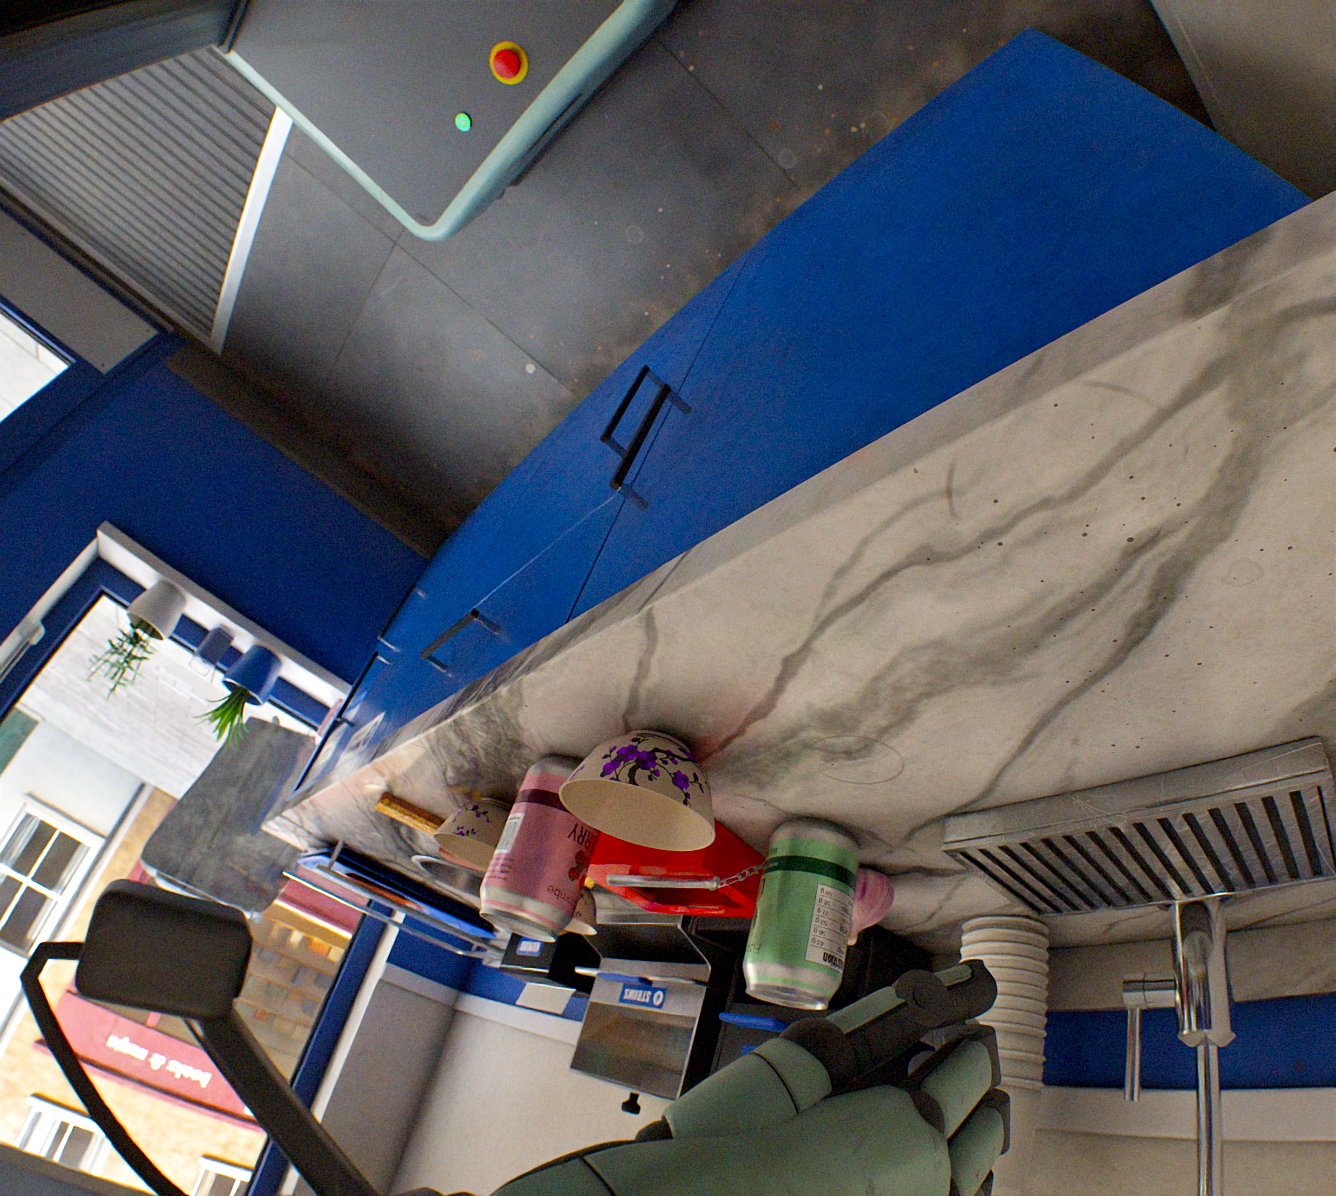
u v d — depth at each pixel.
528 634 0.521
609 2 0.558
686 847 0.424
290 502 1.482
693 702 0.374
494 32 0.597
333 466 1.574
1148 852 0.344
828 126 0.819
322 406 1.478
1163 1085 0.457
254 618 1.353
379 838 0.885
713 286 0.909
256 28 0.609
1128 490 0.202
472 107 0.670
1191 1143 0.414
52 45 0.410
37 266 1.152
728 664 0.337
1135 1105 0.456
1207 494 0.193
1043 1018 0.488
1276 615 0.221
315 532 1.508
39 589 1.051
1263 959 0.443
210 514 1.338
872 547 0.252
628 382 0.916
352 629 1.509
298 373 1.407
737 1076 0.140
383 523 1.634
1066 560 0.232
